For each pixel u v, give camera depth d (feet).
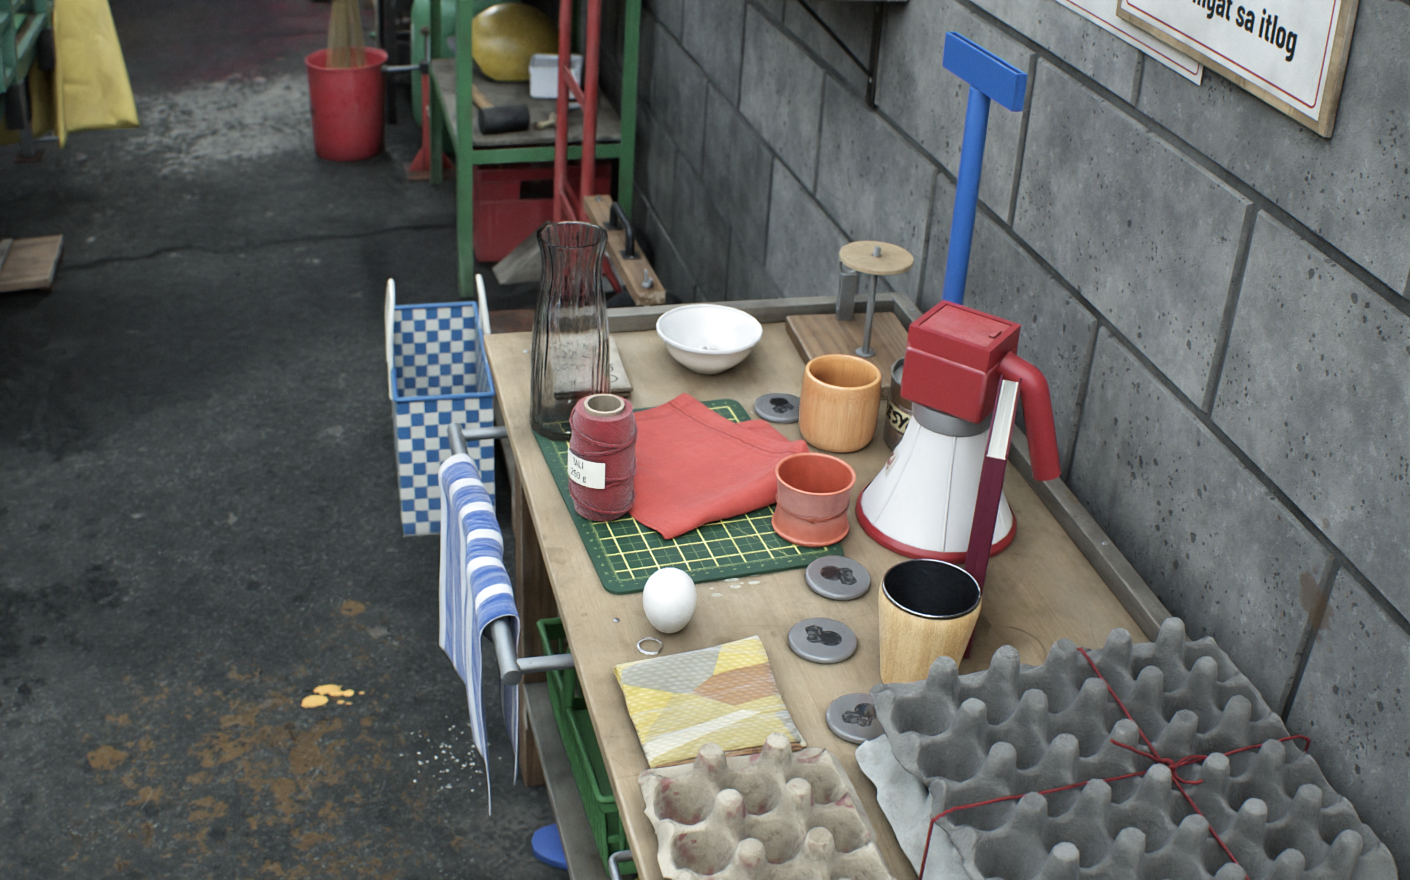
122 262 10.803
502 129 10.148
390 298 7.707
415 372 8.680
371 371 9.513
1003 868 3.088
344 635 7.205
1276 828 3.112
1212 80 3.786
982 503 3.781
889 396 4.930
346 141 12.657
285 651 7.065
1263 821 3.043
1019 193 4.975
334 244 11.217
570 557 4.336
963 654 3.849
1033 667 3.640
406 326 8.515
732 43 8.111
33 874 5.678
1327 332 3.428
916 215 5.860
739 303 5.690
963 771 3.324
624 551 4.357
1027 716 3.354
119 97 12.026
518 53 11.124
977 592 3.796
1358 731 3.405
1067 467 4.851
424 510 7.907
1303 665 3.648
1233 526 3.904
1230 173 3.788
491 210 10.840
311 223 11.554
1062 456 4.853
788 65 7.214
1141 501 4.379
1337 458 3.431
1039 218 4.852
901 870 3.344
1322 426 3.481
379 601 7.458
